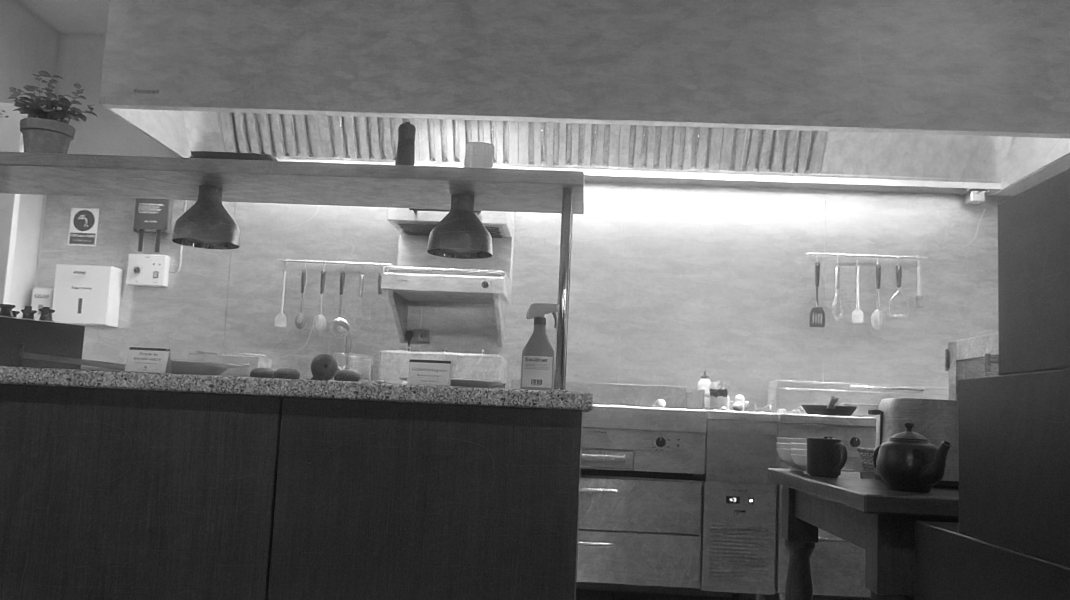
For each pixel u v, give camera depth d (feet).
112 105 13.299
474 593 6.749
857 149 15.448
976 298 15.817
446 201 8.398
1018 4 12.871
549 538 6.768
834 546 13.119
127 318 16.413
